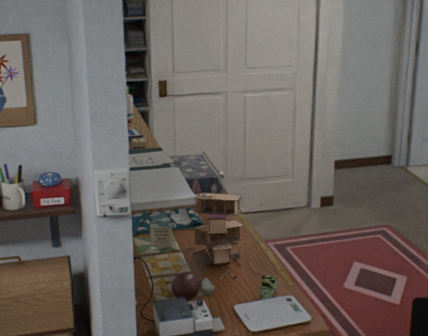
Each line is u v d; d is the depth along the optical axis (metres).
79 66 2.132
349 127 6.368
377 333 3.984
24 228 2.735
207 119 5.200
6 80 2.531
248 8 5.018
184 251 2.912
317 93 5.329
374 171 6.406
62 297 2.538
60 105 2.623
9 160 2.638
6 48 2.496
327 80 5.333
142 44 5.286
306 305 2.521
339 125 6.336
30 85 2.554
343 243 5.038
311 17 5.156
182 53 4.998
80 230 2.796
